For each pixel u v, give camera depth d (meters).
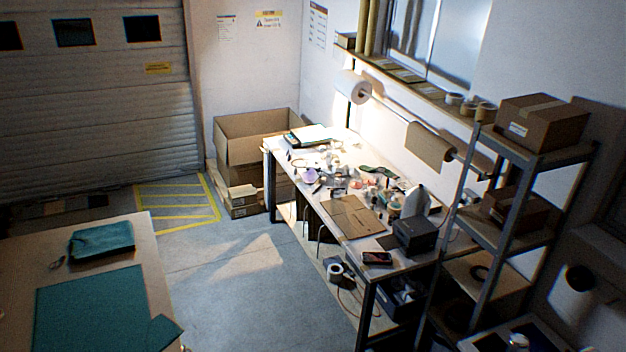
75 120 4.215
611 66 1.906
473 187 2.810
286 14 4.600
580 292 2.245
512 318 2.709
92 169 4.505
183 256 3.857
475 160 2.751
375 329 3.024
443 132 2.976
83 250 2.575
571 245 2.243
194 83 4.479
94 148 4.413
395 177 3.417
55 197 4.437
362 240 2.773
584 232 2.187
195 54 4.420
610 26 1.880
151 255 2.618
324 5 4.190
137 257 2.597
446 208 3.092
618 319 2.086
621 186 2.129
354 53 3.431
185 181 4.856
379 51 3.703
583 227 2.221
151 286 2.413
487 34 2.486
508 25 2.347
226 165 4.419
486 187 2.707
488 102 2.444
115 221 2.866
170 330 2.172
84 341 2.095
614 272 2.062
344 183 3.323
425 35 3.229
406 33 3.426
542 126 1.876
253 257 3.893
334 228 2.860
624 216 2.150
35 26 3.712
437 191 3.149
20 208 4.304
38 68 3.871
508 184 2.520
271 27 4.602
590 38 1.966
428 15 3.161
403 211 2.884
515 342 2.208
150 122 4.516
